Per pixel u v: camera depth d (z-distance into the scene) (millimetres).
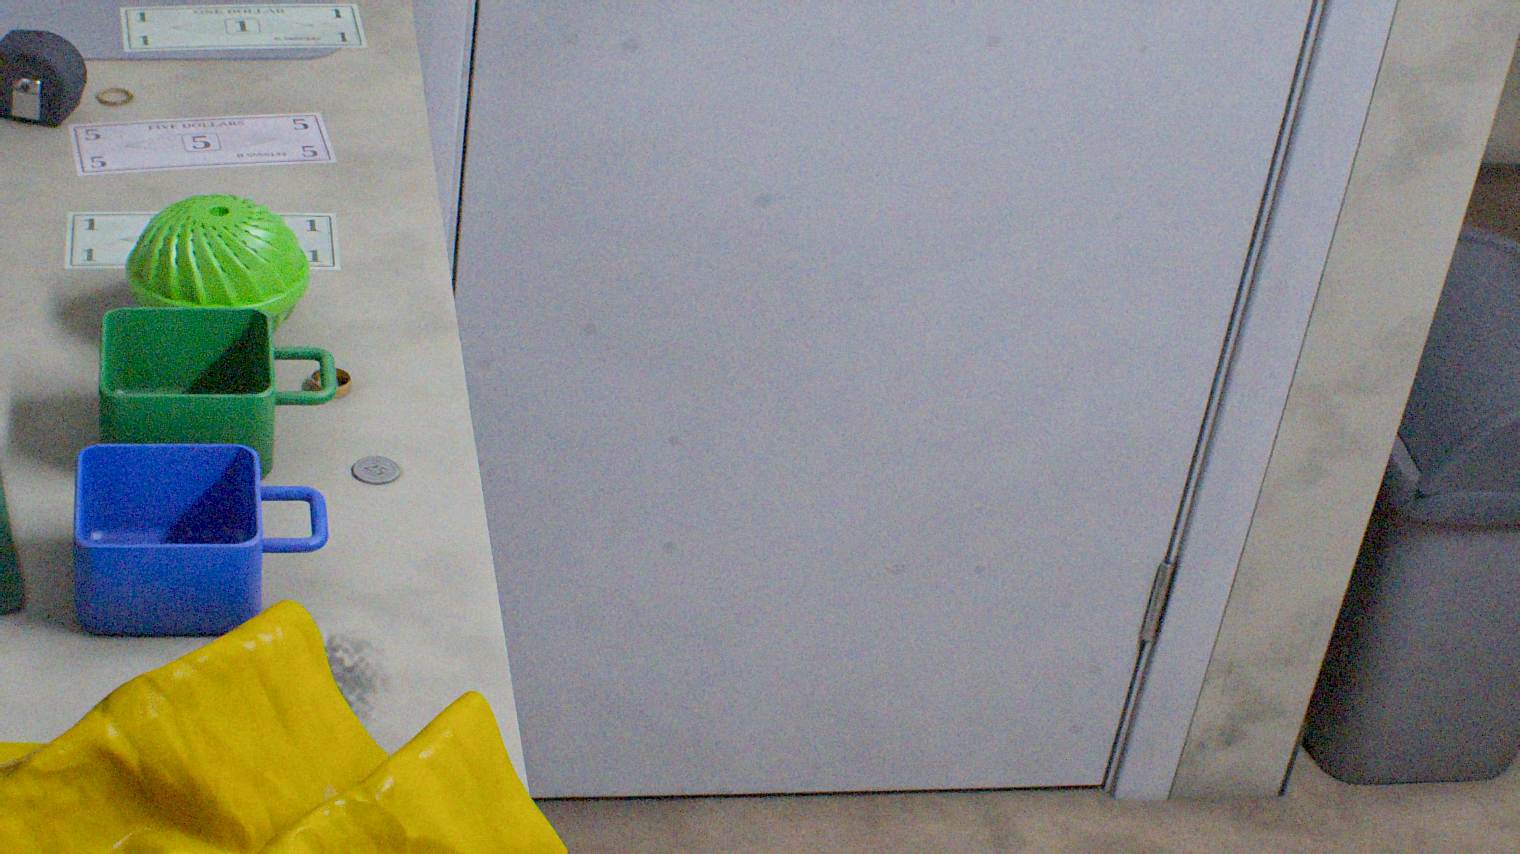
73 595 1462
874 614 2577
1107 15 2224
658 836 2646
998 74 2244
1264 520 2554
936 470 2484
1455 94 2297
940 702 2656
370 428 1608
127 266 1629
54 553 1488
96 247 1728
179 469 1483
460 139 2207
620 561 2495
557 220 2269
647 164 2249
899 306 2370
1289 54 2270
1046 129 2282
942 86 2243
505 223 2264
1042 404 2455
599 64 2187
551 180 2245
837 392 2416
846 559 2531
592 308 2326
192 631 1442
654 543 2488
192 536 1506
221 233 1605
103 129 1842
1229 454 2502
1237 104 2293
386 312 1704
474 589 1503
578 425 2398
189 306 1603
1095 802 2748
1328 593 2622
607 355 2358
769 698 2622
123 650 1432
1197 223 2361
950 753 2700
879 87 2236
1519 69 3797
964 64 2233
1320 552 2588
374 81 1930
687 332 2355
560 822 2647
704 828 2662
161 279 1607
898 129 2262
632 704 2602
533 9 2148
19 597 1450
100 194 1778
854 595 2559
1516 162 3893
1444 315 2649
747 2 2171
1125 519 2550
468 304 2306
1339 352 2447
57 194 1773
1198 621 2619
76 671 1415
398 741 1401
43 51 1809
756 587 2536
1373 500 2559
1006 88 2253
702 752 2652
